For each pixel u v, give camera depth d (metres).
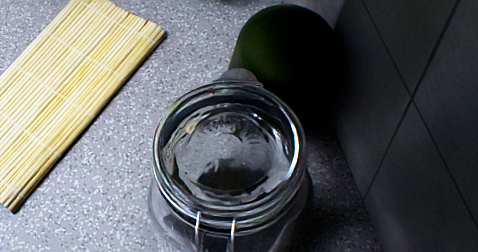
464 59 0.271
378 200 0.428
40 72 0.582
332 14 0.440
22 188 0.516
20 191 0.515
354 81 0.424
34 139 0.541
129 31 0.587
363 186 0.455
